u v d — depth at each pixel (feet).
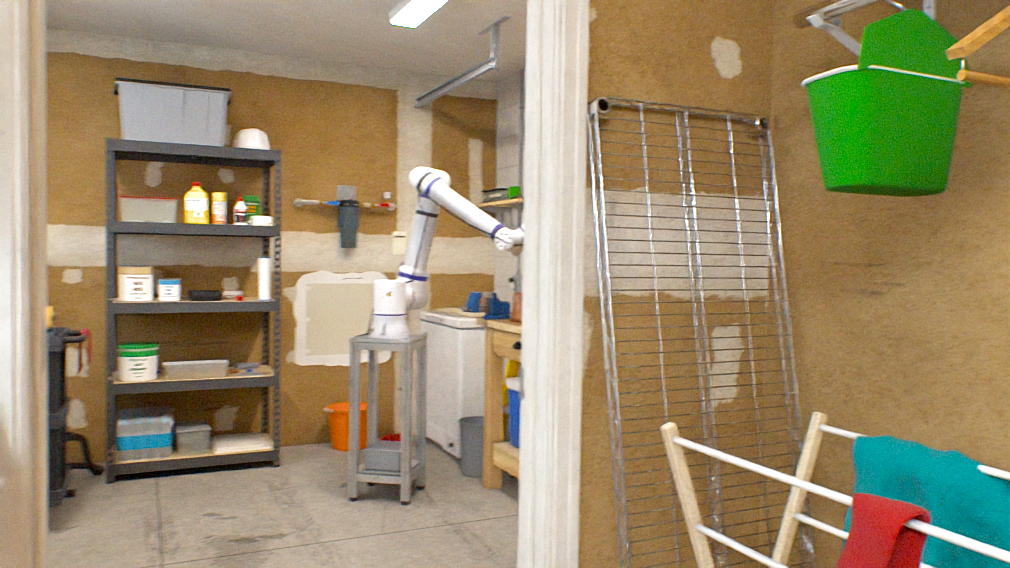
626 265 5.079
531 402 5.367
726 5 5.758
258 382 14.225
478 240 17.634
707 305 5.793
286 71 15.703
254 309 14.145
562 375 5.234
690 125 5.662
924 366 4.814
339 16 13.029
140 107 13.384
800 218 5.721
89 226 14.324
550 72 5.187
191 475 13.802
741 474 5.997
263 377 14.259
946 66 3.936
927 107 3.885
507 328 12.247
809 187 5.643
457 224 17.402
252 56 15.416
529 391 5.387
